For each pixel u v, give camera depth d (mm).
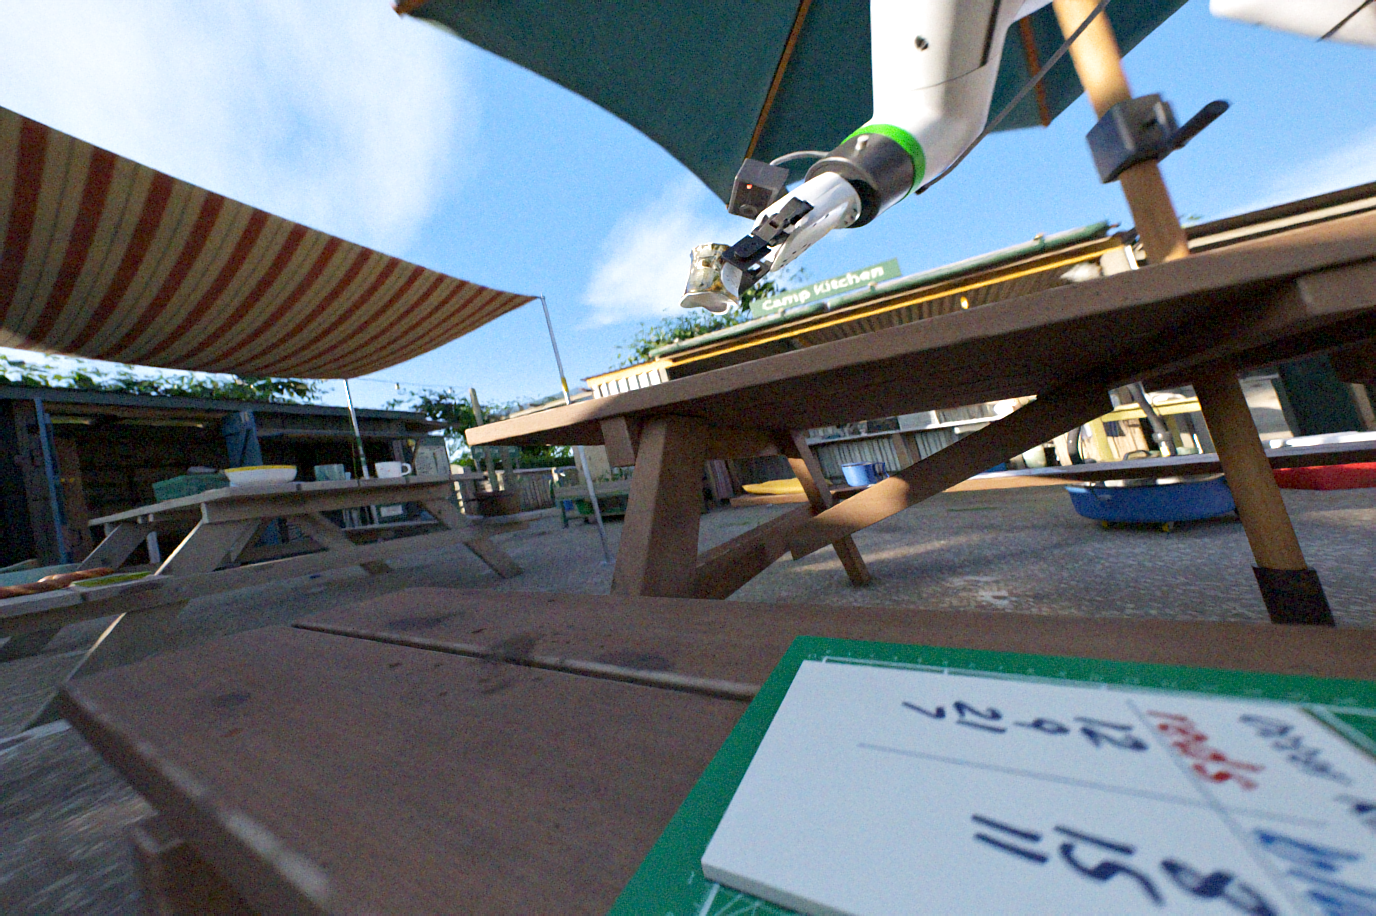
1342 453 773
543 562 2310
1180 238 513
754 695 186
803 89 1158
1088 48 541
